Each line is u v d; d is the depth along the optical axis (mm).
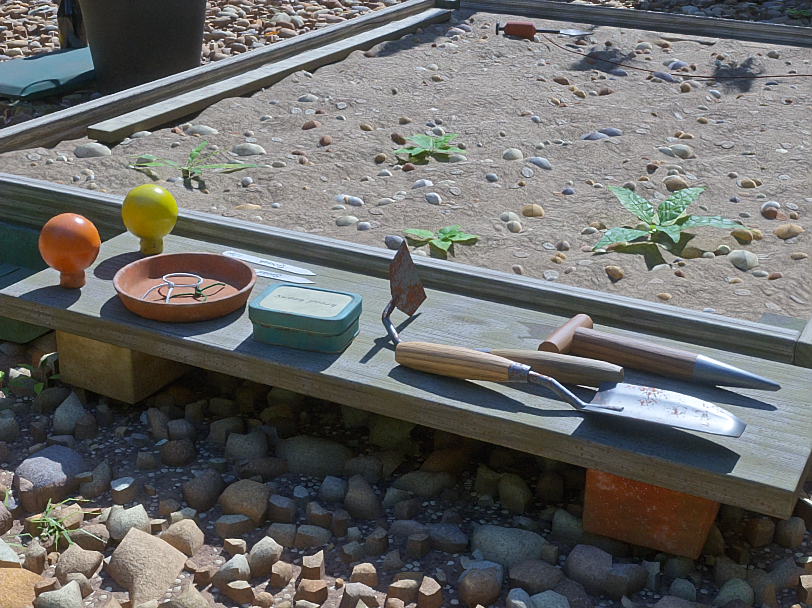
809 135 1970
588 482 1042
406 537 1086
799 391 1111
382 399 1102
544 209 1648
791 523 1088
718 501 987
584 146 1881
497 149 1846
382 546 1063
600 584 1013
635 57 2538
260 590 1014
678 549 1028
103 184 1668
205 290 1282
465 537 1074
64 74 2436
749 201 1698
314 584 1000
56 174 1698
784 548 1086
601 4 3583
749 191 1731
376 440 1237
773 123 2017
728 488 979
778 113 2079
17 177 1590
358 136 1892
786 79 2390
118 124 1878
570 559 1034
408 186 1724
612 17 2835
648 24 2801
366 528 1099
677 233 1450
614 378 1082
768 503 968
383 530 1070
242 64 2271
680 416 1033
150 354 1260
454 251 1469
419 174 1757
